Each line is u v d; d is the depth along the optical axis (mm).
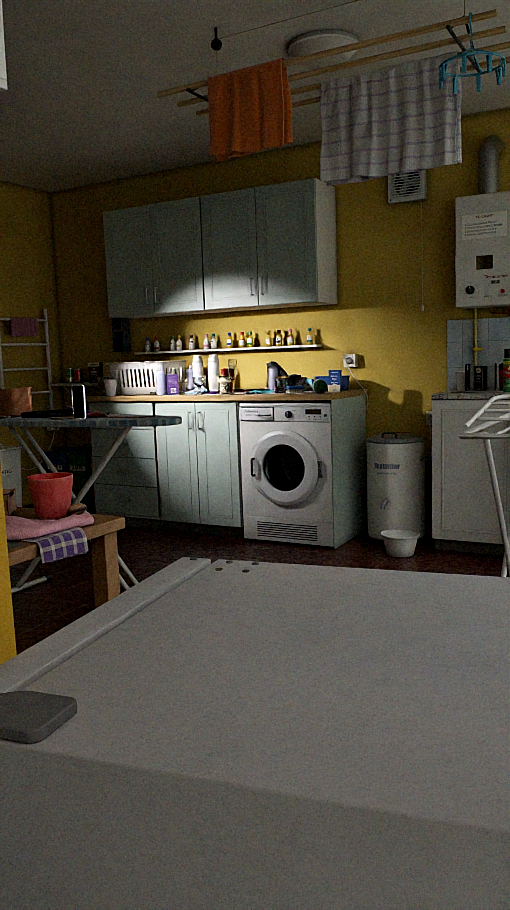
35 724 513
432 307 4472
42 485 1701
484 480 4007
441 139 2685
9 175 5203
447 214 4354
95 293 5696
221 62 3361
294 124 4305
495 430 3943
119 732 519
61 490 1719
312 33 3067
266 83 2686
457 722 516
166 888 479
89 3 2754
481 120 4190
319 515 4367
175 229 4898
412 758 472
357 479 4635
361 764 467
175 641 686
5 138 4355
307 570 901
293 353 4959
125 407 4948
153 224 4976
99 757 486
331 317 4794
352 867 430
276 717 533
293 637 686
